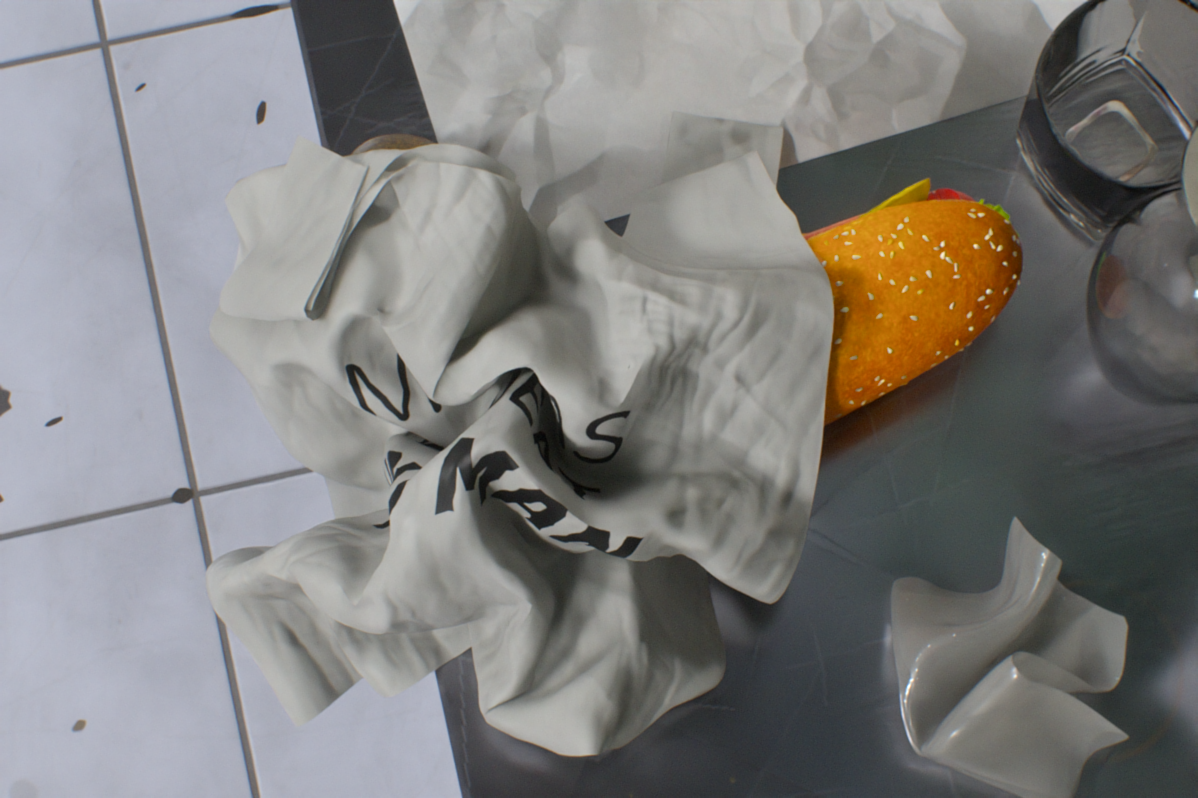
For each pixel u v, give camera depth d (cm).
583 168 131.7
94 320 219.6
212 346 219.3
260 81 223.7
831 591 127.9
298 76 223.9
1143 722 126.9
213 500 216.9
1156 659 127.5
